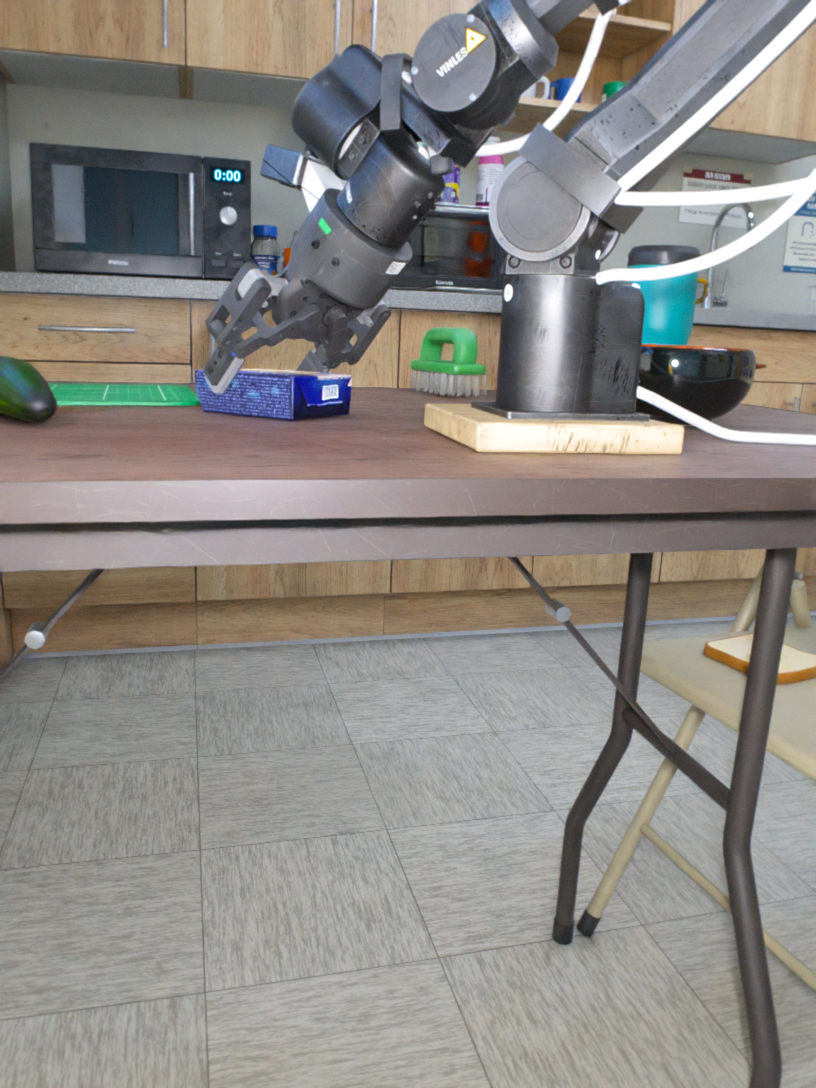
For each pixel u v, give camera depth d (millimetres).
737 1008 1024
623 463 452
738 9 425
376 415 668
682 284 921
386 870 1276
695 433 630
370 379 2012
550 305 495
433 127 518
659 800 1130
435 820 1415
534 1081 912
